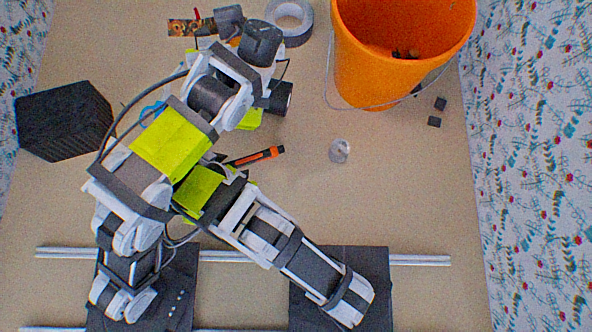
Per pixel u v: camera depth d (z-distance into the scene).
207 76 0.518
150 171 0.468
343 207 0.859
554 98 0.623
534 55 0.676
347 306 0.612
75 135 0.797
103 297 0.611
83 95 0.817
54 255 0.795
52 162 0.875
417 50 0.875
